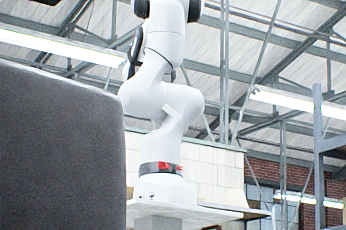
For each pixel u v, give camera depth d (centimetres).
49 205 110.0
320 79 1747.9
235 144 1948.1
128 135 753.8
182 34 248.1
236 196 759.5
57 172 112.0
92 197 115.3
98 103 120.3
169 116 243.5
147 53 246.9
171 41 245.2
